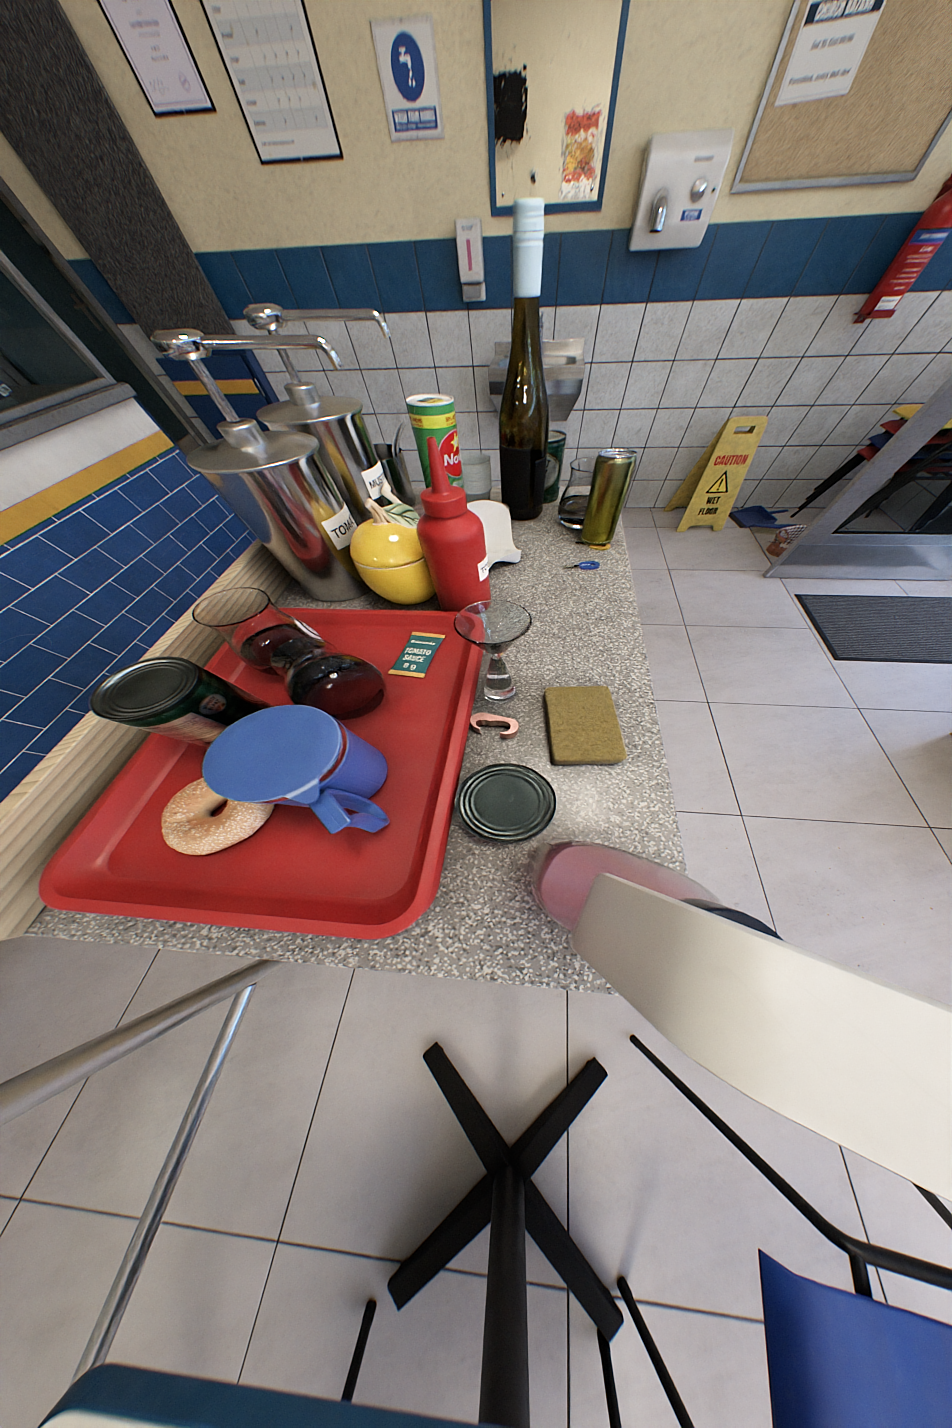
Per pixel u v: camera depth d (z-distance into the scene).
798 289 1.383
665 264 1.346
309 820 0.277
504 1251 0.543
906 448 1.216
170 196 1.275
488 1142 0.705
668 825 0.286
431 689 0.351
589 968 0.233
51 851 0.267
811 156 1.114
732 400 1.739
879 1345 0.377
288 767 0.199
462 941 0.244
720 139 1.055
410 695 0.347
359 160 1.180
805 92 1.021
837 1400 0.360
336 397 0.411
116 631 1.213
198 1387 0.245
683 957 0.056
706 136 1.056
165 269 1.404
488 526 0.517
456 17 0.963
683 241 1.238
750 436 1.720
